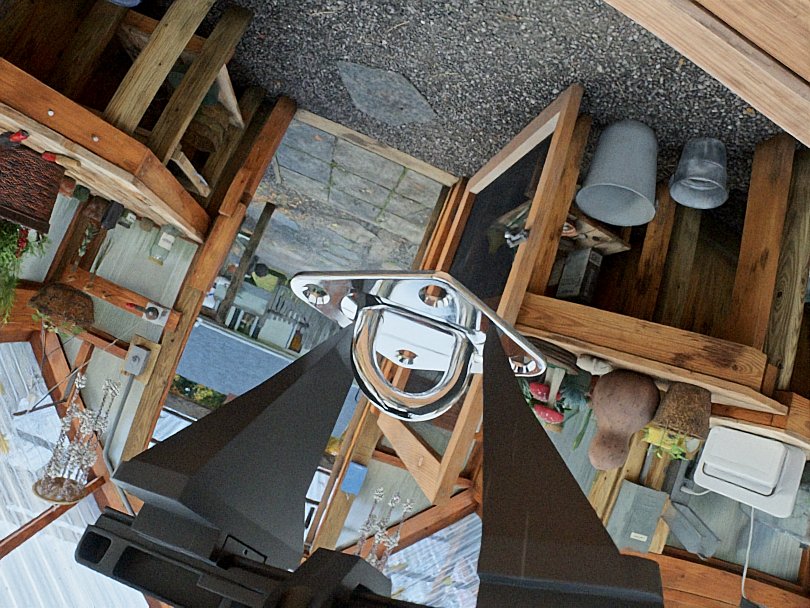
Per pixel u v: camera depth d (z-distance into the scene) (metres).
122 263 1.803
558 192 1.220
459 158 1.869
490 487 0.071
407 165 2.130
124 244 1.810
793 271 0.885
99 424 1.390
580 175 1.608
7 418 1.383
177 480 0.083
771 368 0.827
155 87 1.040
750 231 0.955
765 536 1.407
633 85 1.046
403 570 1.781
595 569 0.054
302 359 0.126
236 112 1.662
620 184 1.102
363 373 0.123
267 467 0.106
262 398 0.109
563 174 1.230
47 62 1.227
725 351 0.805
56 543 1.370
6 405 1.419
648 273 1.315
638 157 1.126
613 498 1.180
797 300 0.859
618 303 1.672
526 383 1.303
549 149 1.117
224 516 0.092
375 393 0.120
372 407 1.887
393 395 0.120
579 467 1.468
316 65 1.550
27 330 1.630
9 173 1.027
